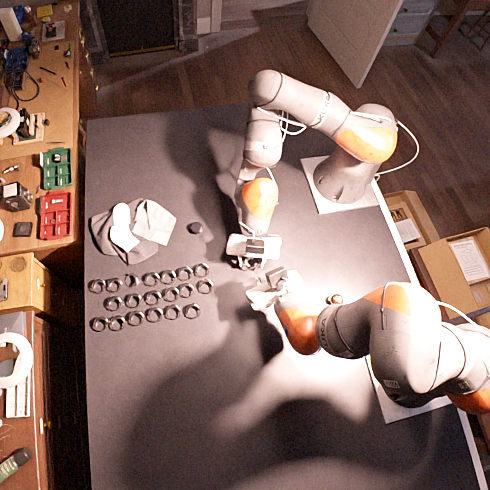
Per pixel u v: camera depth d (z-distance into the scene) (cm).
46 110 187.5
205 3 316.5
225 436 108.1
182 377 117.6
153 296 132.0
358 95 301.3
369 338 76.4
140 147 167.5
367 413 110.6
